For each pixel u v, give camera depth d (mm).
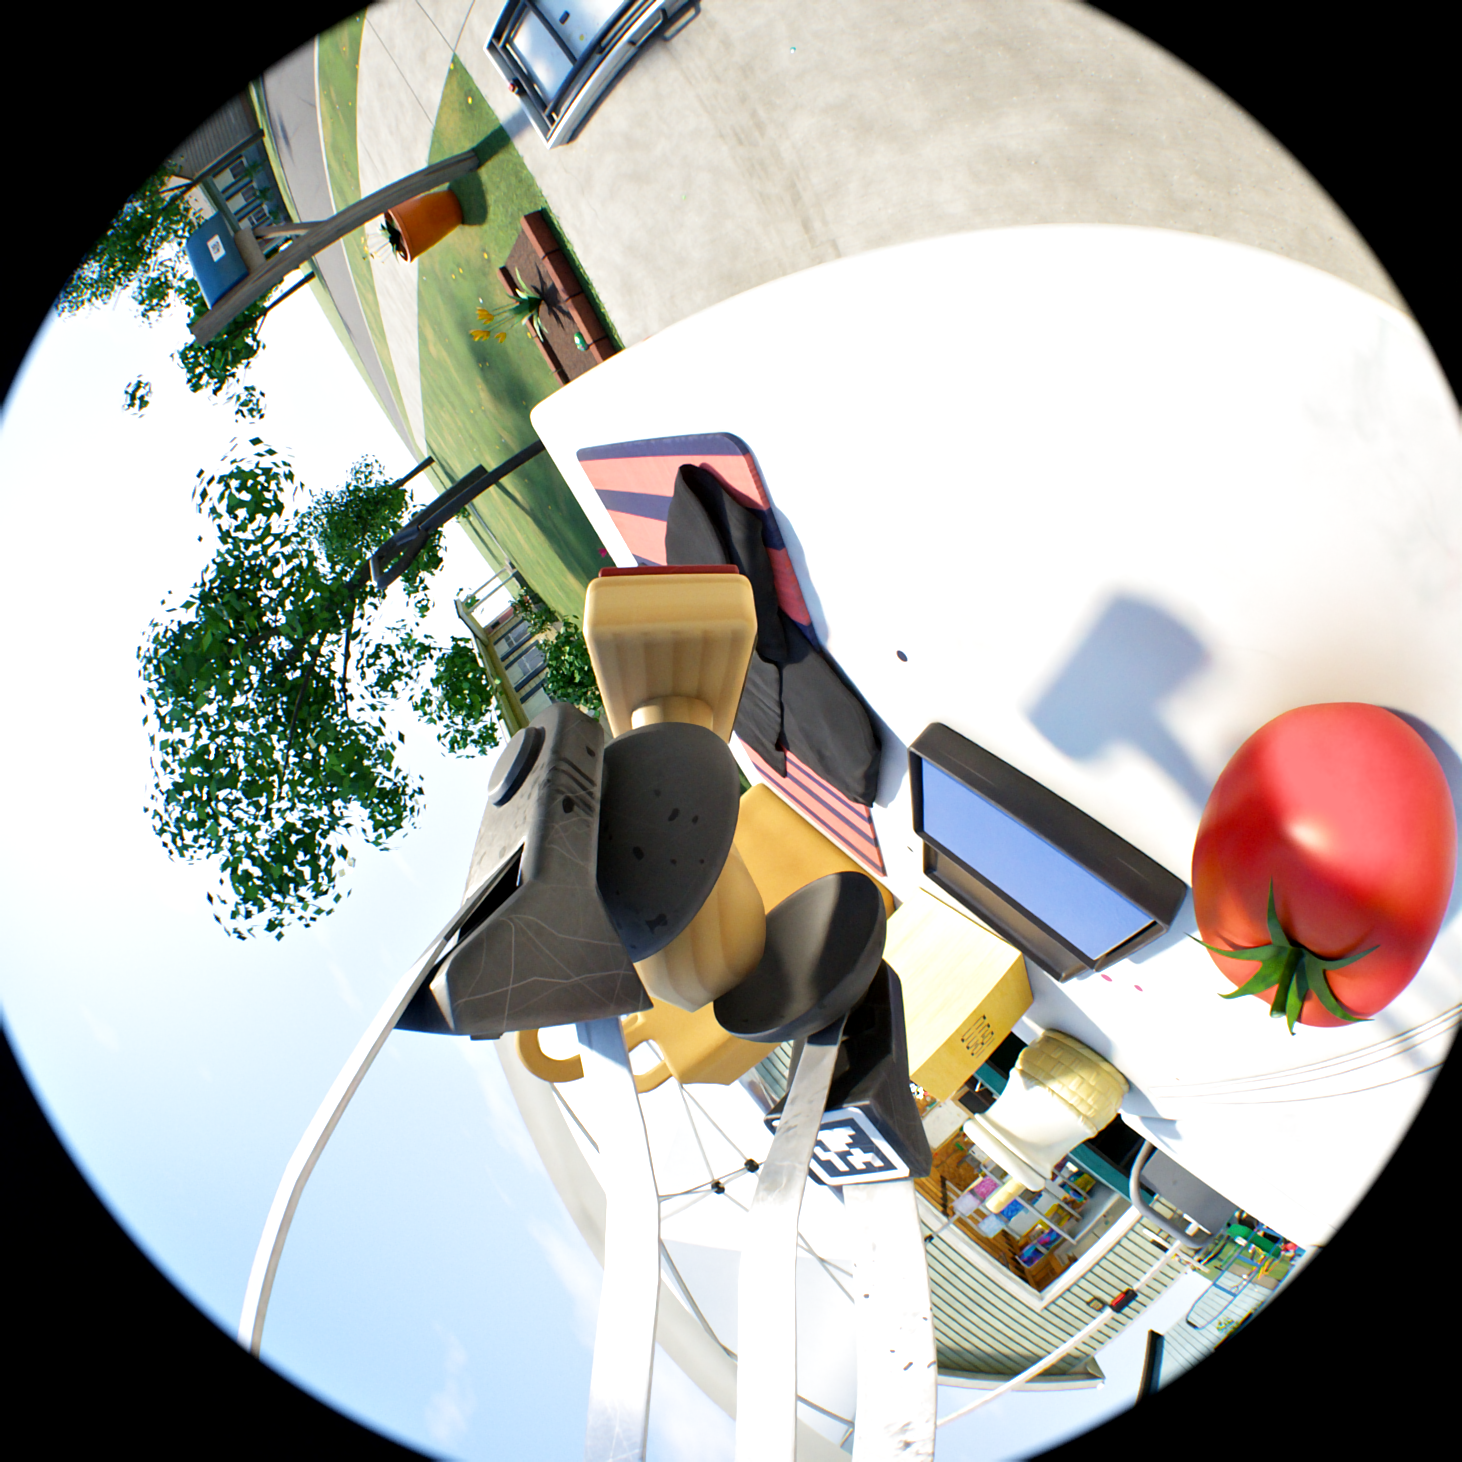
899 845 293
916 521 108
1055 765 121
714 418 140
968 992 232
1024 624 101
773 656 212
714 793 60
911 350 72
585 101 433
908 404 84
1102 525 66
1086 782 113
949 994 239
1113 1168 715
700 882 55
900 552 121
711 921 72
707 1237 1835
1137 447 50
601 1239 899
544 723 62
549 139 584
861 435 101
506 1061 1475
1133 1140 956
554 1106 1298
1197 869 50
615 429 201
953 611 119
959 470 86
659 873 55
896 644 153
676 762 62
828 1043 68
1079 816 120
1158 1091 160
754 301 92
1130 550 64
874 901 82
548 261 1088
